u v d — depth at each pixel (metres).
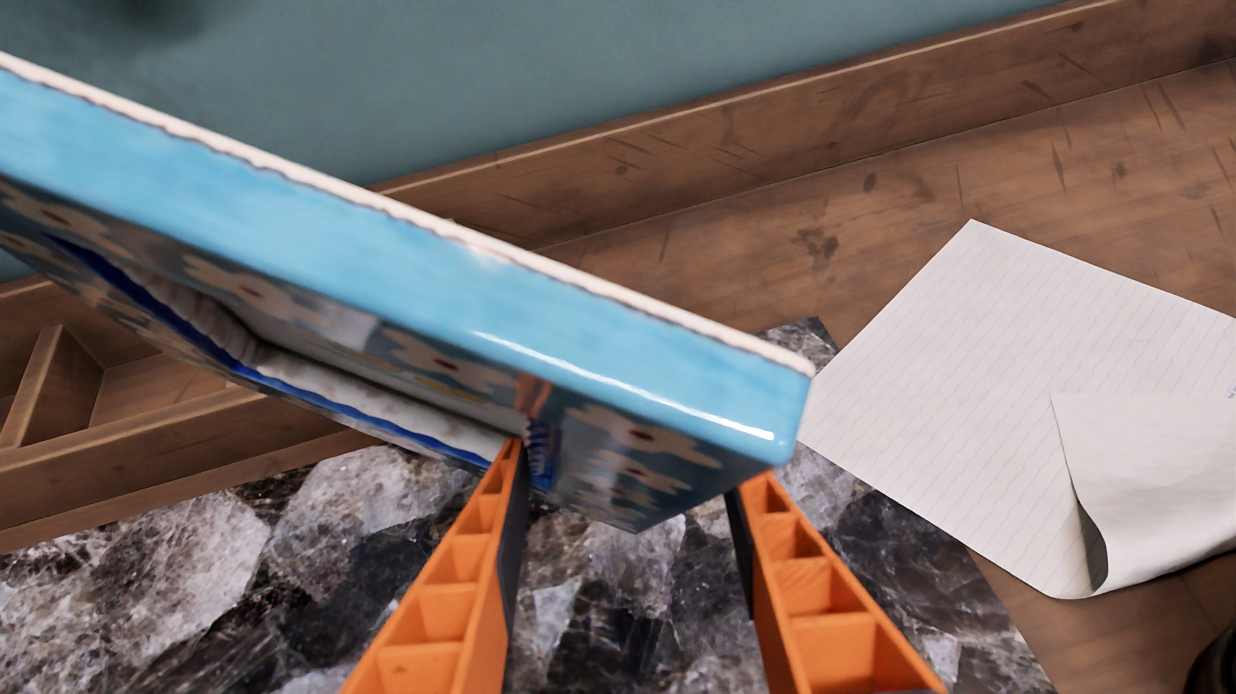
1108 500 0.358
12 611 0.404
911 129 0.565
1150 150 0.536
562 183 0.520
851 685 0.136
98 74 0.420
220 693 0.359
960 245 0.496
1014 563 0.351
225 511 0.429
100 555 0.420
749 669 0.335
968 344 0.440
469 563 0.163
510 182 0.510
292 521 0.419
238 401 0.425
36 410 0.447
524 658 0.351
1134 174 0.521
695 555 0.374
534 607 0.367
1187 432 0.383
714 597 0.359
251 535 0.416
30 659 0.383
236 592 0.394
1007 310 0.453
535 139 0.514
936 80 0.542
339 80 0.456
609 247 0.542
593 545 0.385
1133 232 0.485
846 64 0.522
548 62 0.481
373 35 0.444
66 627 0.393
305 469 0.442
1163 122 0.555
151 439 0.426
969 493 0.377
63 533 0.436
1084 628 0.329
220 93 0.443
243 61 0.435
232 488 0.440
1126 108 0.572
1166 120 0.556
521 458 0.194
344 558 0.399
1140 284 0.454
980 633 0.332
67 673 0.376
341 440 0.455
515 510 0.178
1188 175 0.514
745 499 0.168
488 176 0.503
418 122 0.485
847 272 0.494
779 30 0.506
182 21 0.414
